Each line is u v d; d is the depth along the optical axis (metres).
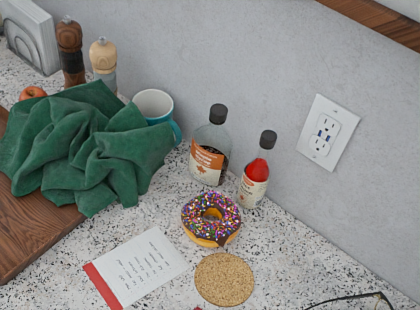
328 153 0.736
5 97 1.025
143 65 0.935
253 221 0.875
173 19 0.803
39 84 1.051
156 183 0.914
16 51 1.091
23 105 0.945
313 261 0.834
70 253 0.825
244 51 0.738
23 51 1.080
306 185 0.819
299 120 0.743
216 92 0.836
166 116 0.879
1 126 0.974
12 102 1.018
